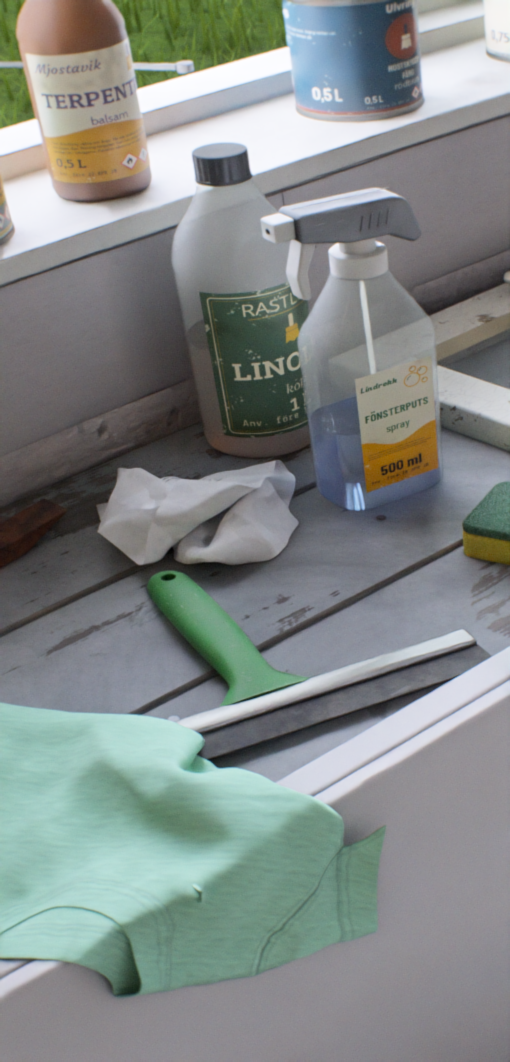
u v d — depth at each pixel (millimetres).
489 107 1218
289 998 794
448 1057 901
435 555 1001
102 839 778
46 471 1123
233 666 890
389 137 1165
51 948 698
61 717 859
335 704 869
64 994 697
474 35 1372
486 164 1254
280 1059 806
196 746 805
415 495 1065
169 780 759
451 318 1241
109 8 996
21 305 1032
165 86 1246
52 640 955
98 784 800
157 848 753
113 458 1157
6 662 939
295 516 1054
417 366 990
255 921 752
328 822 760
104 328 1088
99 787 799
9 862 776
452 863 842
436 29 1339
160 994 735
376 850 776
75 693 907
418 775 800
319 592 975
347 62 1151
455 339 1213
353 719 866
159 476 1117
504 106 1229
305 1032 812
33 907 748
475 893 864
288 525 1036
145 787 768
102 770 800
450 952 868
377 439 1011
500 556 979
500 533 965
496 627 928
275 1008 790
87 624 966
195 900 718
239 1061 786
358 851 776
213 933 737
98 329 1085
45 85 1015
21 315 1036
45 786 821
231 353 1058
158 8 3226
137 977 720
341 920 793
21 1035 689
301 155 1127
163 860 743
